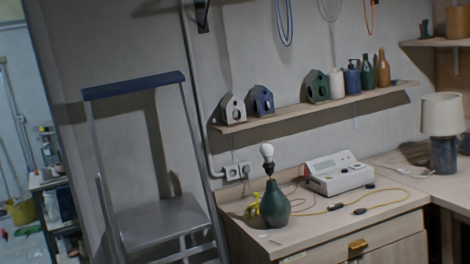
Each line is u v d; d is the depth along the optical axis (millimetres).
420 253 2087
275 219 1902
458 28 2248
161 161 2143
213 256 2347
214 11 2105
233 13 2142
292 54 2303
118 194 2093
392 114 2624
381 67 2388
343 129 2512
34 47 1884
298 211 2057
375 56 2502
